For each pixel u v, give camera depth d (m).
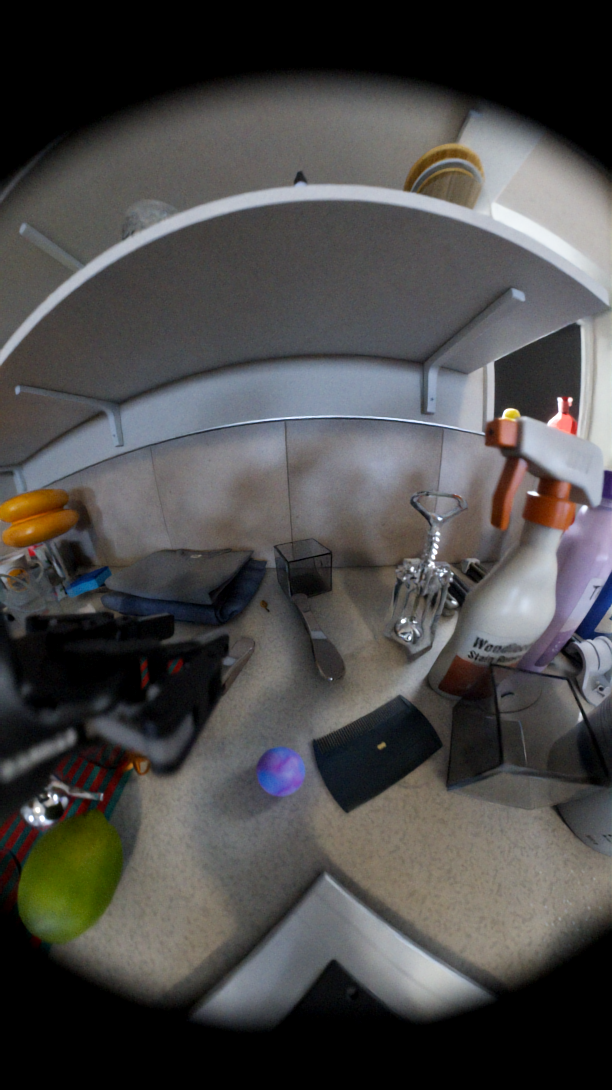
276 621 0.277
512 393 0.347
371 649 0.223
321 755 0.117
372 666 0.200
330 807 0.082
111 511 0.379
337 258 0.081
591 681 0.092
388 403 0.293
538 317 0.076
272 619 0.281
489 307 0.094
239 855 0.050
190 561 0.347
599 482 0.056
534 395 0.333
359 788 0.091
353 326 0.182
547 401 0.330
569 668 0.125
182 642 0.095
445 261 0.064
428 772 0.094
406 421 0.295
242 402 0.300
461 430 0.292
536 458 0.068
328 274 0.100
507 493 0.086
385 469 0.336
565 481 0.066
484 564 0.398
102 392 0.216
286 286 0.114
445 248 0.053
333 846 0.058
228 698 0.166
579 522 0.102
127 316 0.098
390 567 0.414
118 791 0.064
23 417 0.148
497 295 0.077
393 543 0.395
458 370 0.246
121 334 0.118
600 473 0.054
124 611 0.250
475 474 0.324
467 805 0.064
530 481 0.314
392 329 0.178
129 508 0.376
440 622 0.251
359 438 0.316
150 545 0.415
